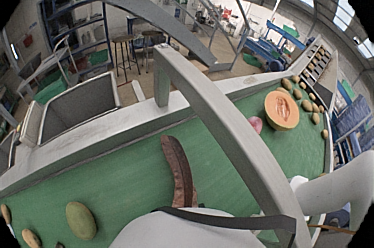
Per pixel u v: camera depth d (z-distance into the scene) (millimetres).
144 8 685
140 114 222
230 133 80
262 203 65
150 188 193
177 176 191
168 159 200
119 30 2405
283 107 302
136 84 365
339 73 2473
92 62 1445
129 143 243
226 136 84
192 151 250
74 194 141
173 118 260
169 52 133
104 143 190
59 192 126
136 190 186
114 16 1942
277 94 333
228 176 228
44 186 112
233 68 2335
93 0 624
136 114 220
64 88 958
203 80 106
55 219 82
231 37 4872
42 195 95
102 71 1470
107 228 127
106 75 278
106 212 146
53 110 213
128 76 1611
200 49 1462
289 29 1702
